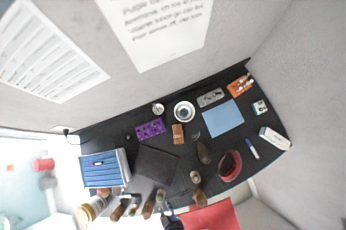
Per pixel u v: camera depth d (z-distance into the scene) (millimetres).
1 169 779
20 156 1158
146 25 187
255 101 489
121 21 165
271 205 456
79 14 130
